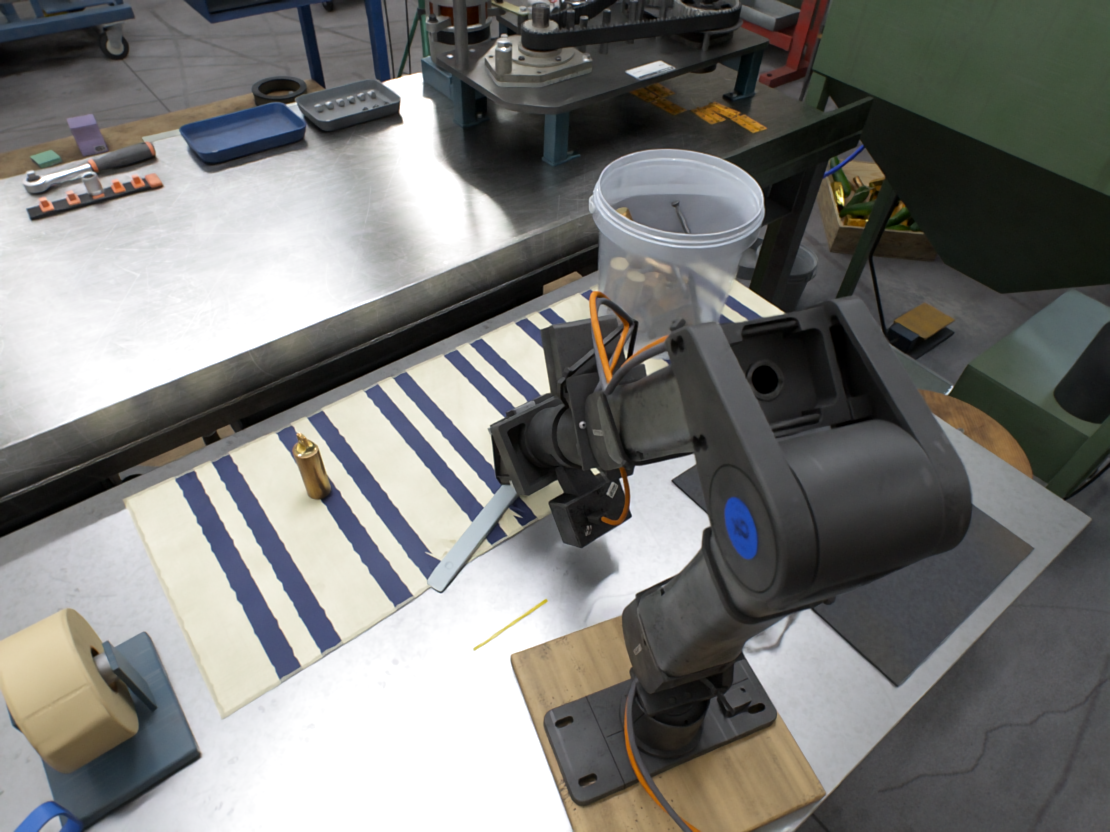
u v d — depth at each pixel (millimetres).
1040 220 1357
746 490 289
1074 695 1540
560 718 600
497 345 946
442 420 853
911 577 729
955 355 2264
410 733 613
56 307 952
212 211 1117
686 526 765
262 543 732
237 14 2154
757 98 1459
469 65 1262
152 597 689
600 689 628
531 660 644
